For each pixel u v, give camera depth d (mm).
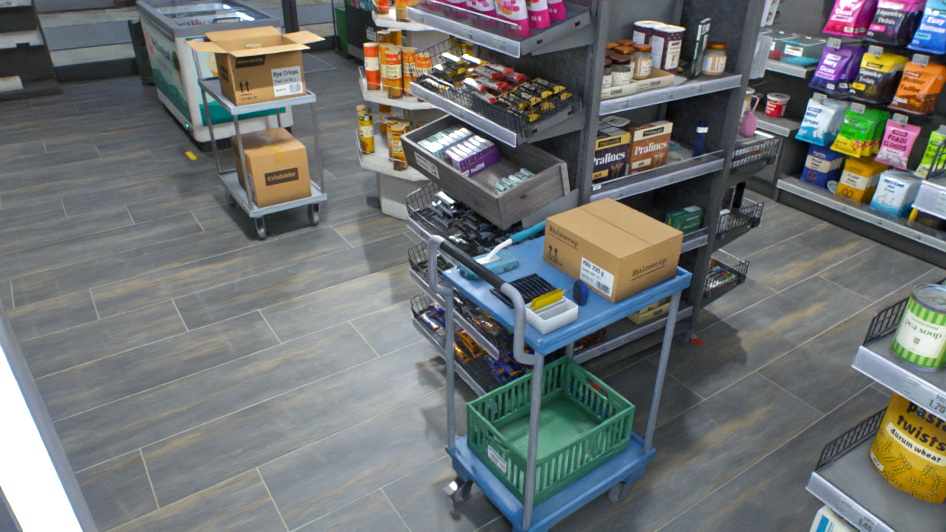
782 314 3003
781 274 3311
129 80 6286
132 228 3656
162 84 5144
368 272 3279
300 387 2534
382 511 2043
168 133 5008
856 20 3342
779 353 2754
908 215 3574
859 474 1156
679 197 2582
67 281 3173
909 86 3217
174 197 4015
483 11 1792
